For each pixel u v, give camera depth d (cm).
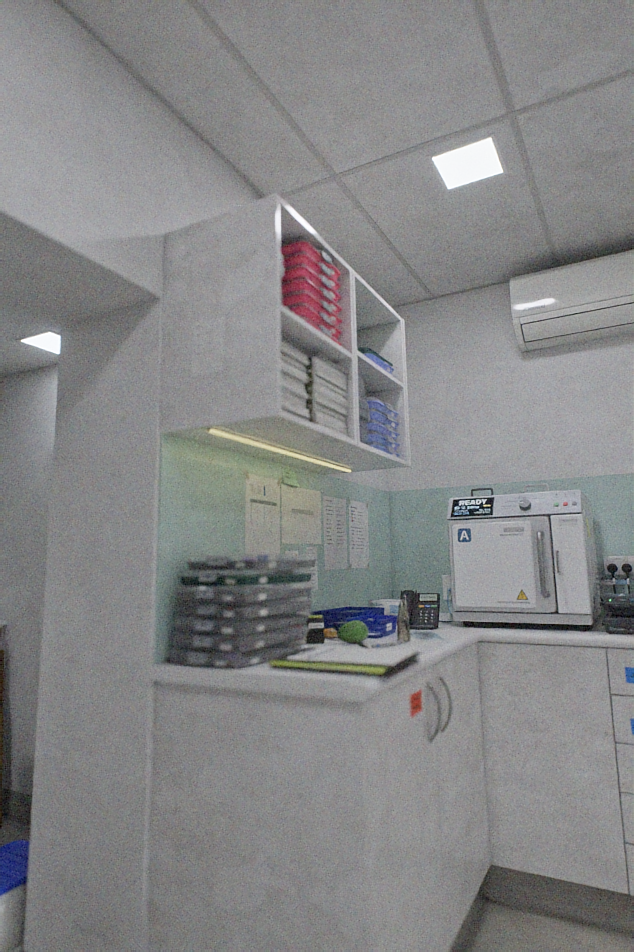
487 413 287.7
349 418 183.7
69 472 174.5
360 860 119.2
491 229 246.0
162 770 145.3
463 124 186.4
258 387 146.9
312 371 168.3
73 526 170.5
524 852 193.7
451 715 165.9
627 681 186.8
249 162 202.2
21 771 268.5
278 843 128.1
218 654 162.5
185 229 166.8
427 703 158.3
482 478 284.4
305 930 122.5
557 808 191.1
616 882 180.8
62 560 170.6
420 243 255.9
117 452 166.2
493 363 289.8
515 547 214.0
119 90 159.8
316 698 128.7
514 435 280.2
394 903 128.0
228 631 144.8
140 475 160.8
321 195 221.2
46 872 156.6
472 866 179.6
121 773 149.4
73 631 164.5
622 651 188.7
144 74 165.2
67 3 144.0
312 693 127.7
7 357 287.3
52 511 175.6
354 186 216.2
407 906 133.9
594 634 194.3
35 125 134.8
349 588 253.5
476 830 186.9
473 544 221.3
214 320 156.8
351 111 180.2
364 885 118.1
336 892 120.6
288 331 163.1
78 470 172.8
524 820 195.1
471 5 146.5
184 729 143.9
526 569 211.2
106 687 155.8
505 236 251.6
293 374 159.6
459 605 220.6
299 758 128.6
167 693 147.9
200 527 171.2
